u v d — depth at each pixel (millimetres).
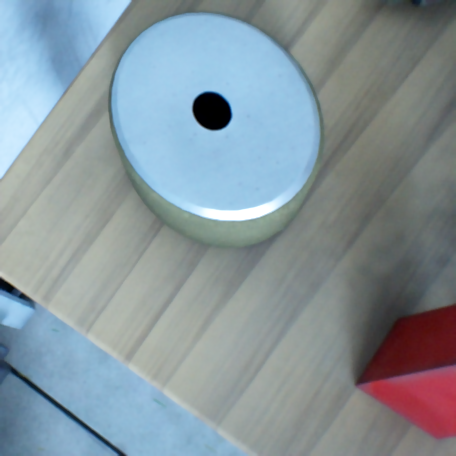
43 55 682
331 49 353
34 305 1014
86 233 349
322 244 330
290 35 358
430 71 342
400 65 345
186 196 286
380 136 338
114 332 334
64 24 683
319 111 290
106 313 337
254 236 308
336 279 325
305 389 315
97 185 354
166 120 296
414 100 340
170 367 326
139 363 329
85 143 361
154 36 307
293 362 319
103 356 980
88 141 361
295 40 357
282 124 288
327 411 311
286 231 334
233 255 335
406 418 305
